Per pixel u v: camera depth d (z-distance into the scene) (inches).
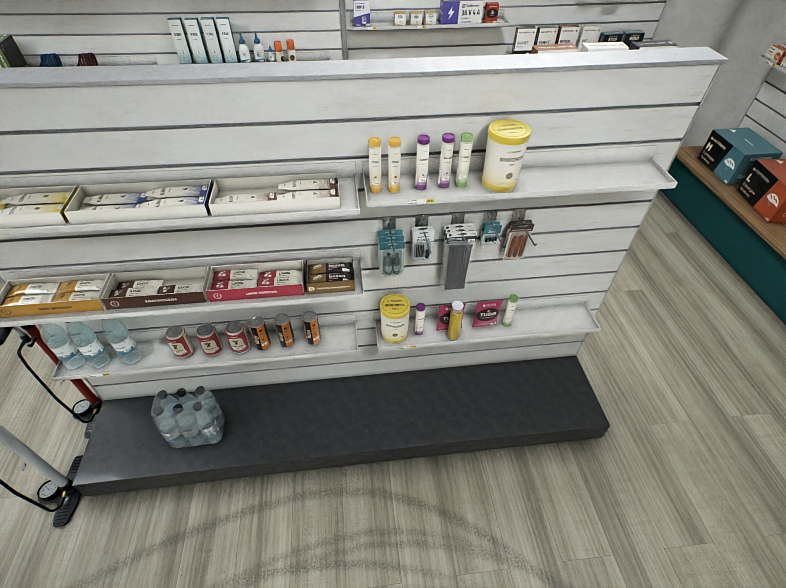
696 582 61.64
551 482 70.40
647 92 47.54
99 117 42.84
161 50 105.08
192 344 63.12
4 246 51.48
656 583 61.46
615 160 52.88
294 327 66.79
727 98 119.55
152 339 64.99
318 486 69.52
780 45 104.79
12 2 95.97
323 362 73.78
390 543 64.24
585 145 51.46
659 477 71.21
